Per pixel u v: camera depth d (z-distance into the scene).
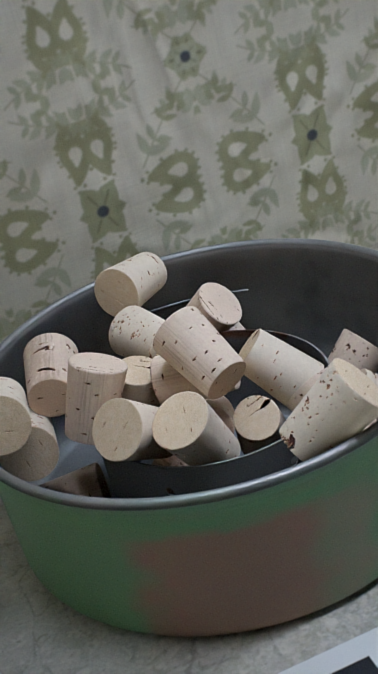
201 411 0.477
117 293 0.593
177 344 0.496
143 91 0.648
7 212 0.642
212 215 0.700
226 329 0.599
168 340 0.499
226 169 0.691
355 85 0.706
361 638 0.448
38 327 0.604
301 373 0.535
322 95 0.699
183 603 0.455
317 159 0.716
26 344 0.597
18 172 0.635
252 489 0.417
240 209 0.707
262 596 0.452
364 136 0.724
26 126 0.627
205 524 0.430
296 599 0.456
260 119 0.687
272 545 0.439
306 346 0.567
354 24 0.689
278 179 0.710
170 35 0.641
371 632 0.450
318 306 0.629
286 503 0.430
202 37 0.650
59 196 0.652
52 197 0.650
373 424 0.434
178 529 0.432
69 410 0.512
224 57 0.661
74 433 0.513
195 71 0.657
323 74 0.694
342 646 0.446
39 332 0.605
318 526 0.441
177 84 0.655
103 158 0.654
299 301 0.635
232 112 0.677
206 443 0.477
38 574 0.515
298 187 0.718
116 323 0.578
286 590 0.452
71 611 0.505
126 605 0.467
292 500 0.430
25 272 0.661
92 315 0.630
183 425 0.478
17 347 0.590
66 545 0.465
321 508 0.438
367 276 0.589
